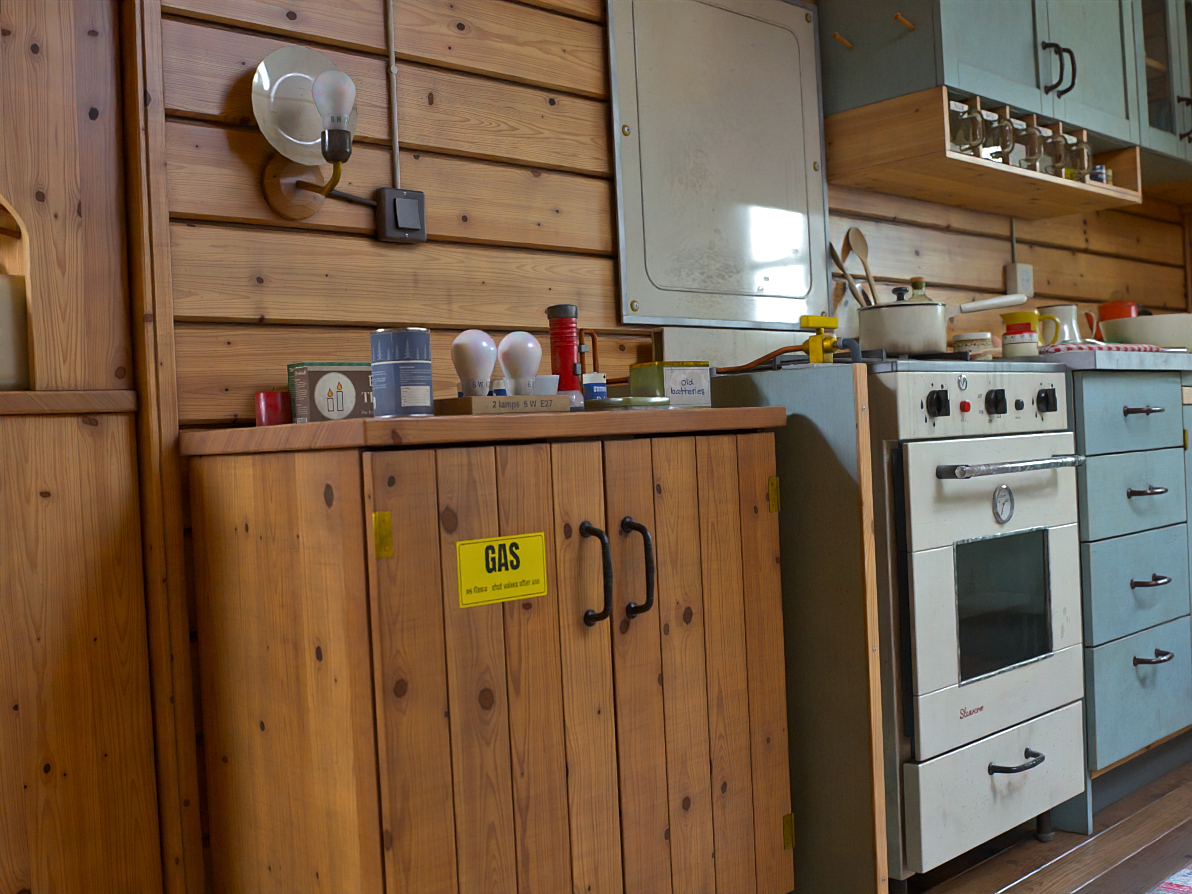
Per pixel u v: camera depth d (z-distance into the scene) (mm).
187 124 1689
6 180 1546
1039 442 2131
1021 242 3292
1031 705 2091
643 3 2281
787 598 1861
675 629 1658
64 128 1597
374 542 1342
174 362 1656
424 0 1965
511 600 1469
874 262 2791
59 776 1571
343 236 1863
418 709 1375
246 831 1586
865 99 2587
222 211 1721
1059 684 2161
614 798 1575
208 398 1701
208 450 1588
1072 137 2856
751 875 1752
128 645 1639
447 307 1982
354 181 1869
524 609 1482
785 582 1862
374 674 1357
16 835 1532
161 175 1648
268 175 1754
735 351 2353
